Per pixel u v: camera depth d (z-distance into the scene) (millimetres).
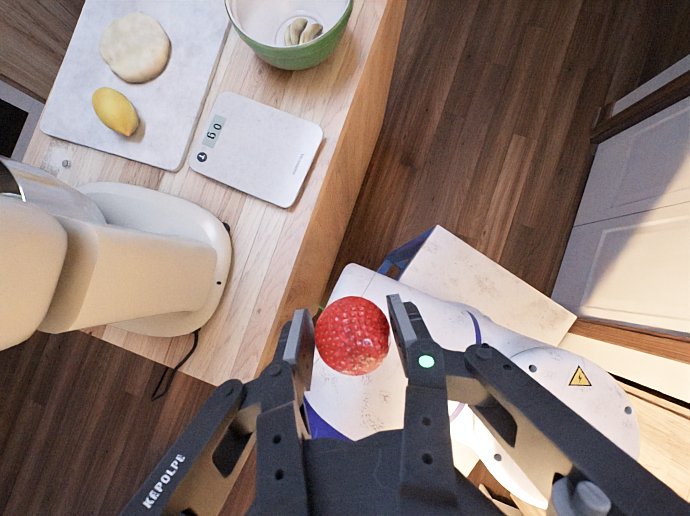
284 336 127
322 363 290
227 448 97
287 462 66
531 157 1328
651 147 1023
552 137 1327
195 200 467
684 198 851
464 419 268
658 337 762
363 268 338
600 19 1350
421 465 59
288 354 109
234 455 94
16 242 164
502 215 1319
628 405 245
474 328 295
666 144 970
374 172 1378
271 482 62
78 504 1369
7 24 1047
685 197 850
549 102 1340
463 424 270
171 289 338
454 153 1356
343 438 266
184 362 445
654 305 835
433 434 65
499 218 1319
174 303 353
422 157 1366
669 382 712
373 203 1368
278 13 458
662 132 1000
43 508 1380
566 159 1315
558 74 1346
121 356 1406
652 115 1069
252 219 458
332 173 545
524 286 527
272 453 69
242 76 477
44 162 493
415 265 545
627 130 1156
